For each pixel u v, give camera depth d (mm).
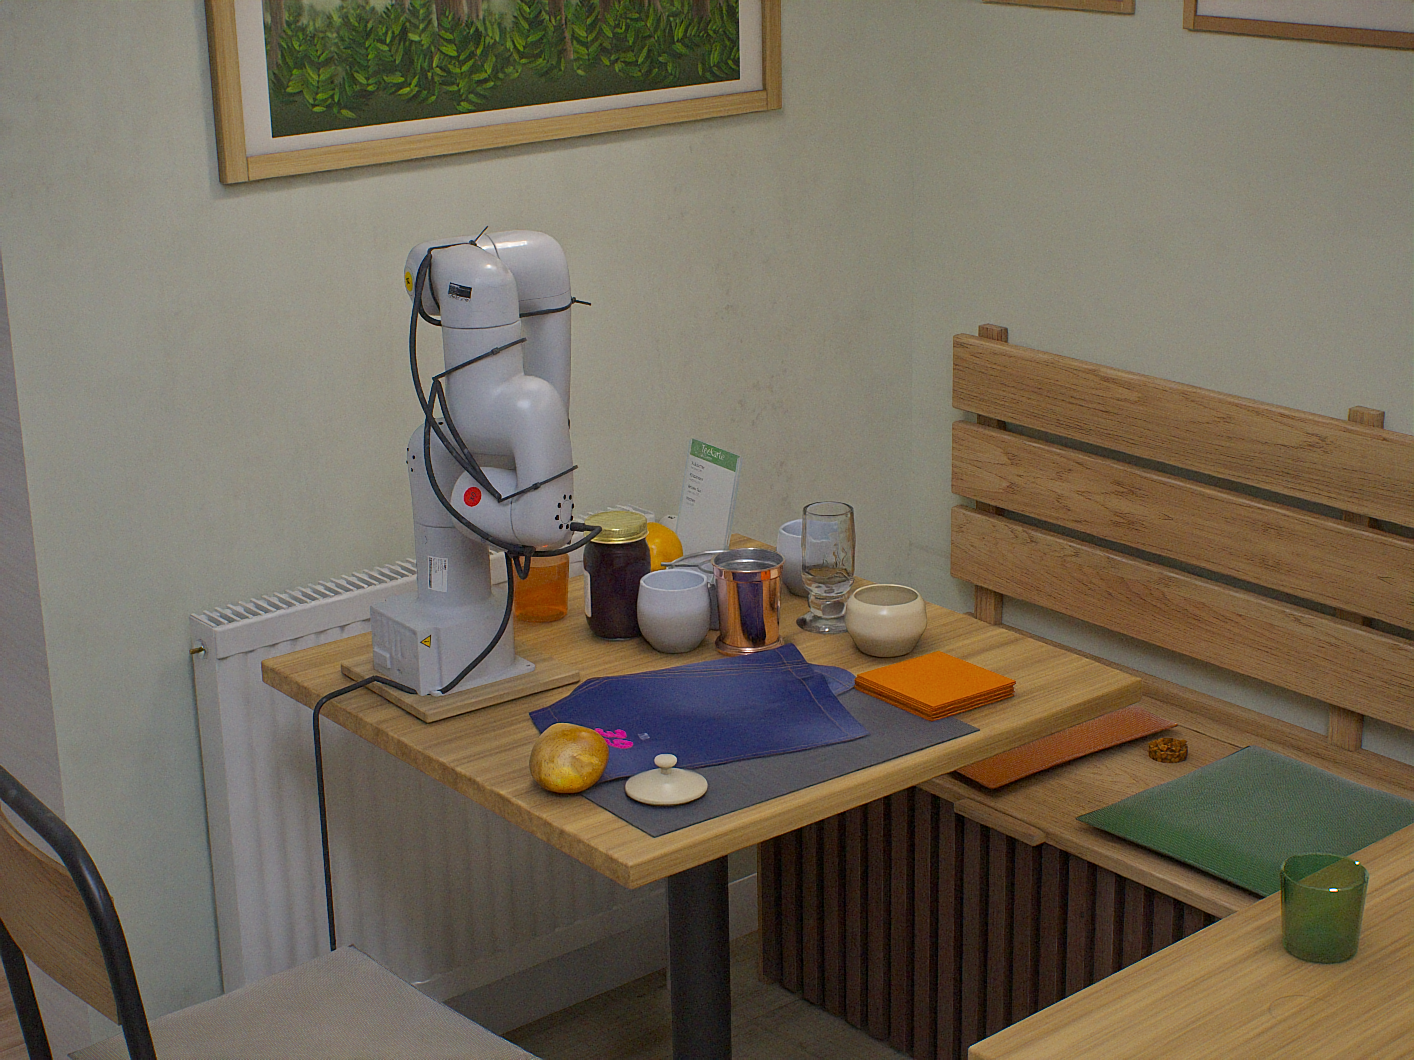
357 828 3010
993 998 3086
